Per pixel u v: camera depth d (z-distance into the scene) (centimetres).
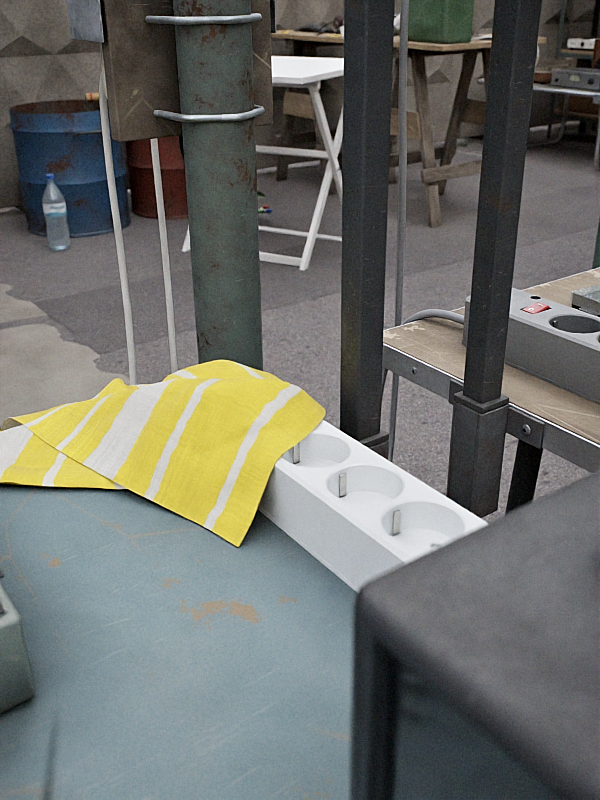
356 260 50.0
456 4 341.1
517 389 62.9
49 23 389.7
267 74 74.4
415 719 19.2
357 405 53.9
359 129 46.7
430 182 377.2
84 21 67.1
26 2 379.8
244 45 65.9
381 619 18.6
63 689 36.9
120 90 67.5
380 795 21.5
